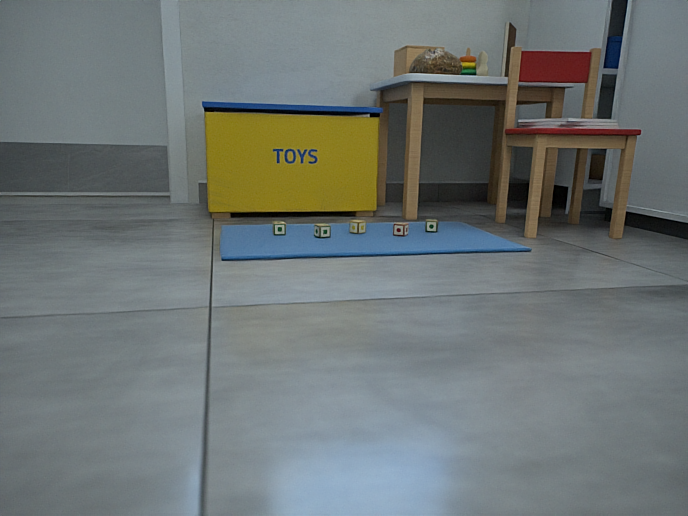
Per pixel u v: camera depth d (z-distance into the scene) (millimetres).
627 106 1747
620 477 460
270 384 609
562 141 1471
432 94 1743
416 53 1878
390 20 2106
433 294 967
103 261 1154
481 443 503
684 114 1540
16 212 1770
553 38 2068
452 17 2157
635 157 1719
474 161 2317
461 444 500
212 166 1697
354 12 2069
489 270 1149
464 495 430
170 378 620
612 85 2259
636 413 566
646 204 1680
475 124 2280
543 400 588
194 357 678
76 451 479
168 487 433
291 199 1776
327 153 1768
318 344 727
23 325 776
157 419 532
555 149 1871
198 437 503
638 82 1700
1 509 407
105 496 422
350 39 2088
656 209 1644
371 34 2102
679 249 1412
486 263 1212
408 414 551
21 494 423
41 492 426
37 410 547
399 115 2198
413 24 2129
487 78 1728
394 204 2198
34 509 407
